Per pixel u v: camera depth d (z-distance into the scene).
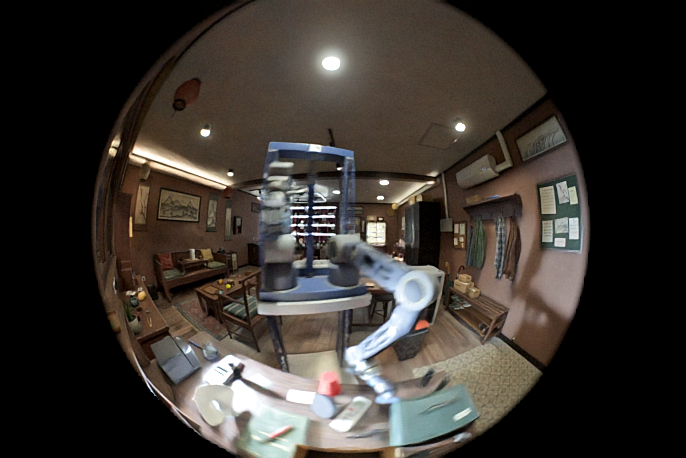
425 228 2.874
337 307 0.498
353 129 1.622
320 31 0.298
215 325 1.182
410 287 0.295
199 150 1.422
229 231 3.711
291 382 0.313
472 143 1.288
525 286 0.539
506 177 0.900
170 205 1.579
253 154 2.073
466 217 1.905
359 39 0.376
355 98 1.066
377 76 0.748
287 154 0.841
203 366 0.201
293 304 0.449
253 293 2.513
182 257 1.903
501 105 0.399
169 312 0.831
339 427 0.122
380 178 3.119
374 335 0.342
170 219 1.601
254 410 0.127
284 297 0.458
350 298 0.522
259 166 2.600
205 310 1.369
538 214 0.446
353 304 0.518
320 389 0.293
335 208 6.585
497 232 1.121
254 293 2.523
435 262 2.827
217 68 0.328
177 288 1.559
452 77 0.482
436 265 2.822
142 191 0.745
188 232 2.167
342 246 0.542
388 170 2.914
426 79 0.635
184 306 1.192
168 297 1.026
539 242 0.426
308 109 1.224
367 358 0.346
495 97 0.372
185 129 0.819
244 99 0.855
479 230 1.468
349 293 0.534
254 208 5.038
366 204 6.683
